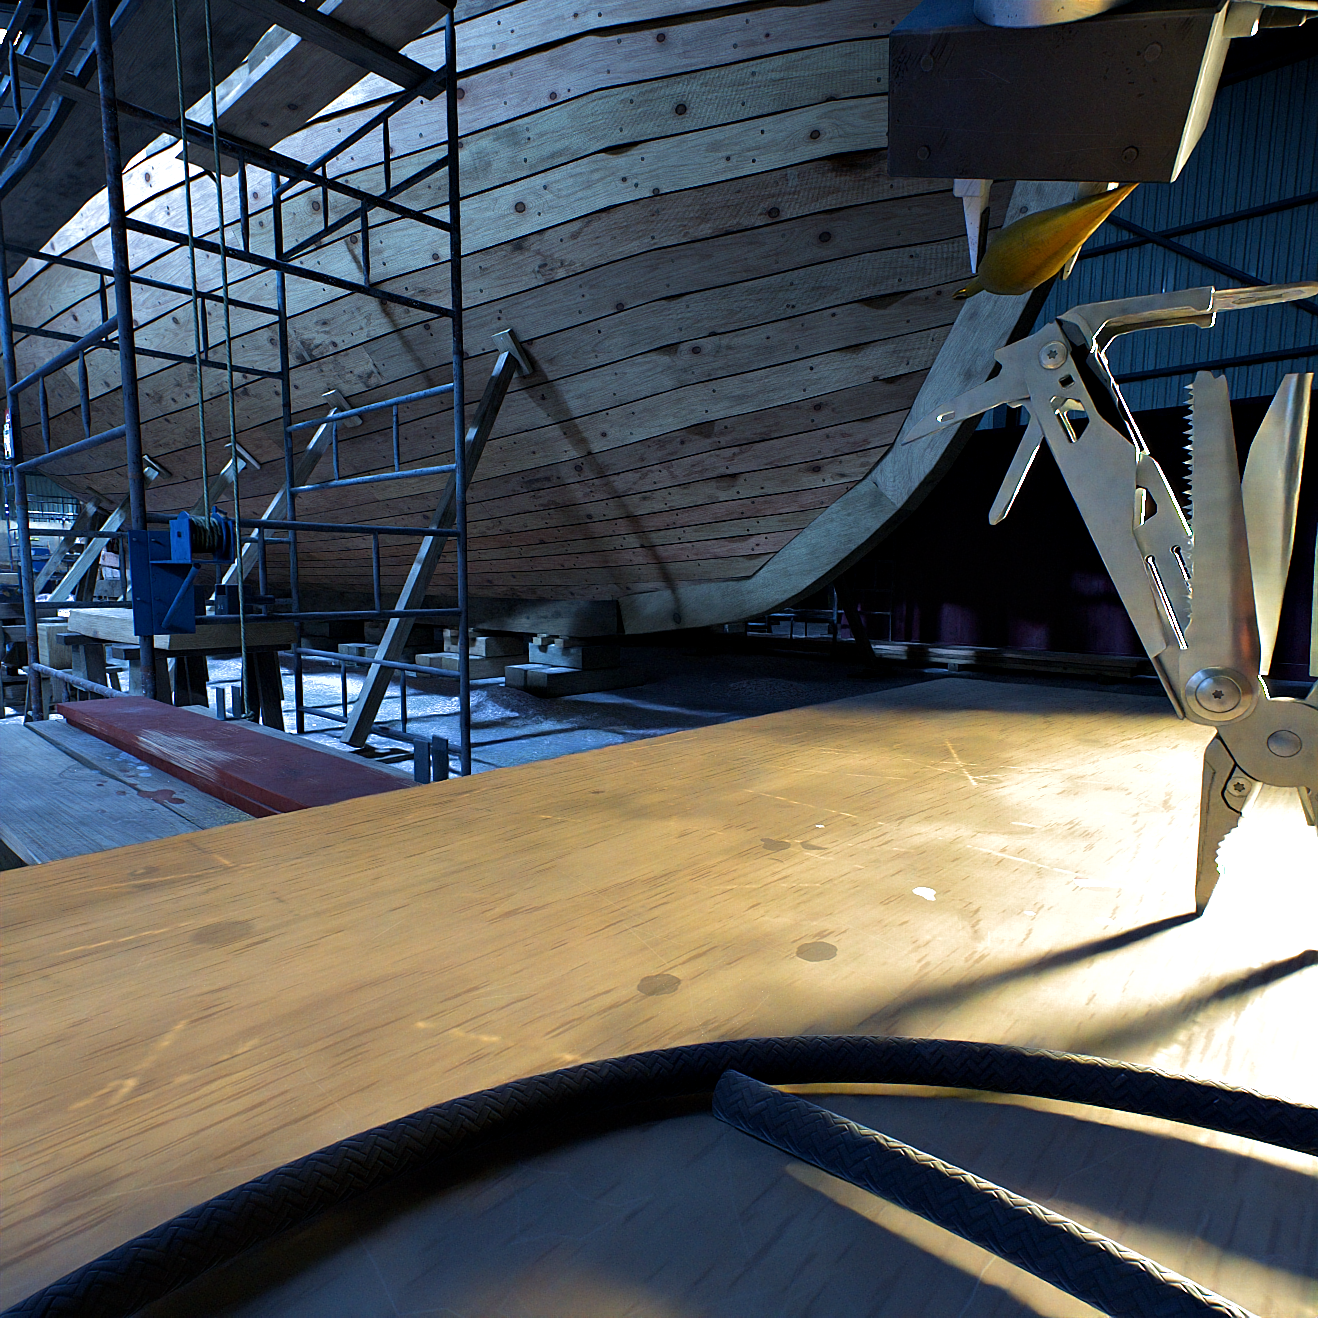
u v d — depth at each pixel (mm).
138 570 2680
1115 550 201
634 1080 126
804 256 4223
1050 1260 95
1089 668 7338
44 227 5048
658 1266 101
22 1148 121
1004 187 4055
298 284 5134
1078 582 8816
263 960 178
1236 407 7821
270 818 280
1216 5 318
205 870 231
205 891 216
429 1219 108
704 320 4462
